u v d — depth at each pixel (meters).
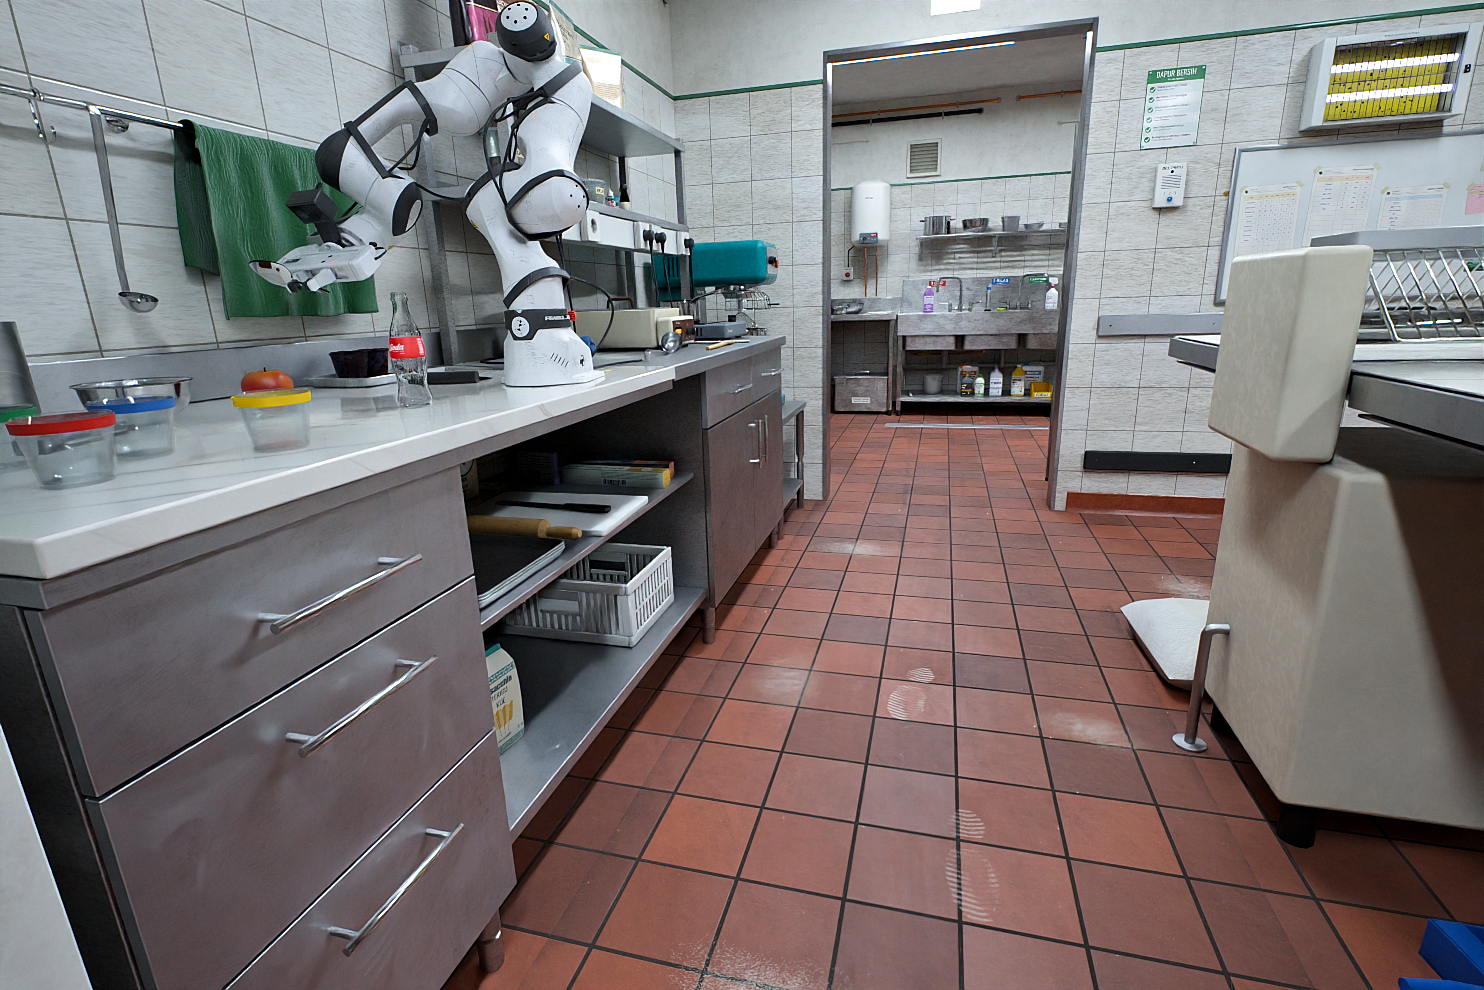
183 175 1.253
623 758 1.709
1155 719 1.793
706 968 1.165
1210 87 2.906
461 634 1.008
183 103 1.265
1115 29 2.940
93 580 0.550
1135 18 2.913
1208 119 2.936
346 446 0.819
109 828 0.581
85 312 1.134
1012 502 3.662
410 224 1.395
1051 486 3.486
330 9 1.553
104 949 0.626
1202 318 3.107
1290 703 1.313
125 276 1.159
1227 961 1.147
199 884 0.656
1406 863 1.327
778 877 1.343
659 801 1.558
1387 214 2.854
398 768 0.898
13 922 0.360
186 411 1.170
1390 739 1.258
